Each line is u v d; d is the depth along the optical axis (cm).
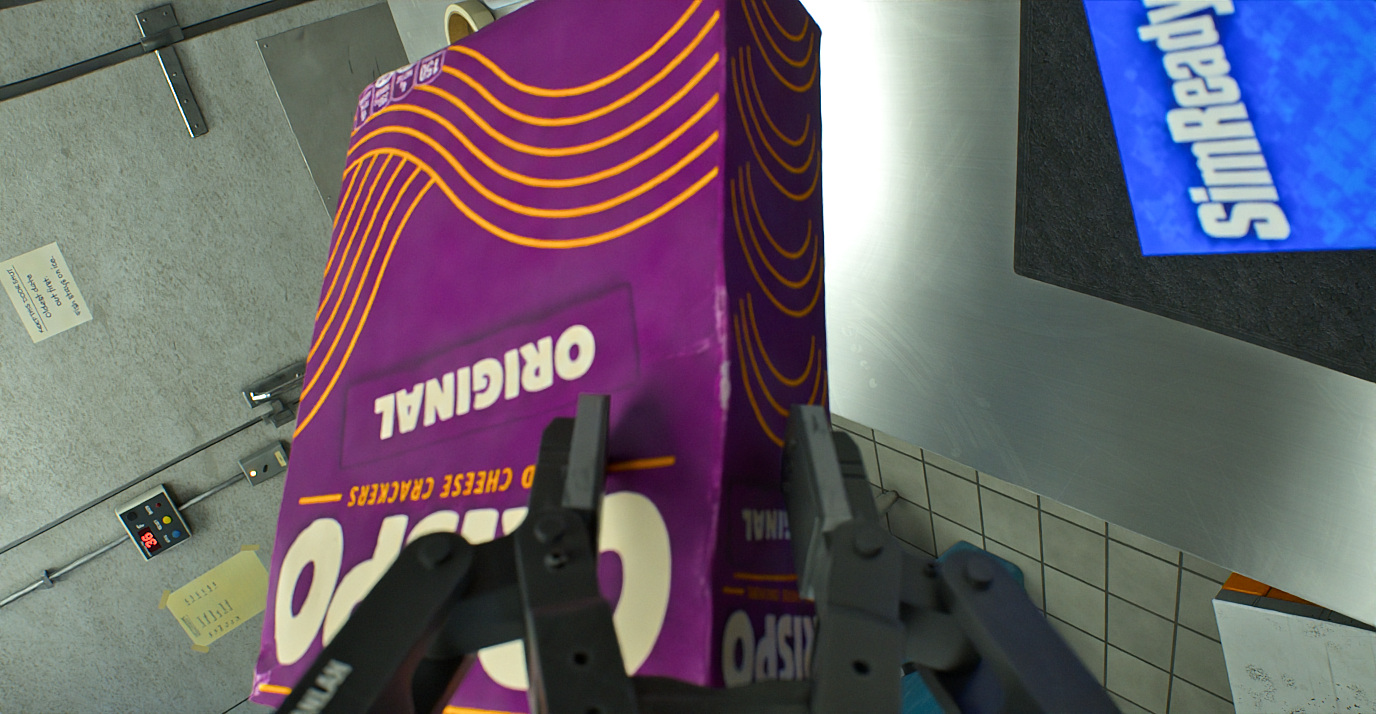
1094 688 13.0
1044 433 57.6
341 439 25.6
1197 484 49.9
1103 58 21.5
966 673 15.4
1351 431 41.1
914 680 216.3
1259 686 62.3
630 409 19.9
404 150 27.4
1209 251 21.5
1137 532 55.1
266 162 227.0
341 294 27.5
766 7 24.0
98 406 213.5
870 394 70.2
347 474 24.9
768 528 19.2
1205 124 20.2
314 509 25.1
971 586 14.6
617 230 21.4
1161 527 53.4
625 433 19.7
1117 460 53.8
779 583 19.2
